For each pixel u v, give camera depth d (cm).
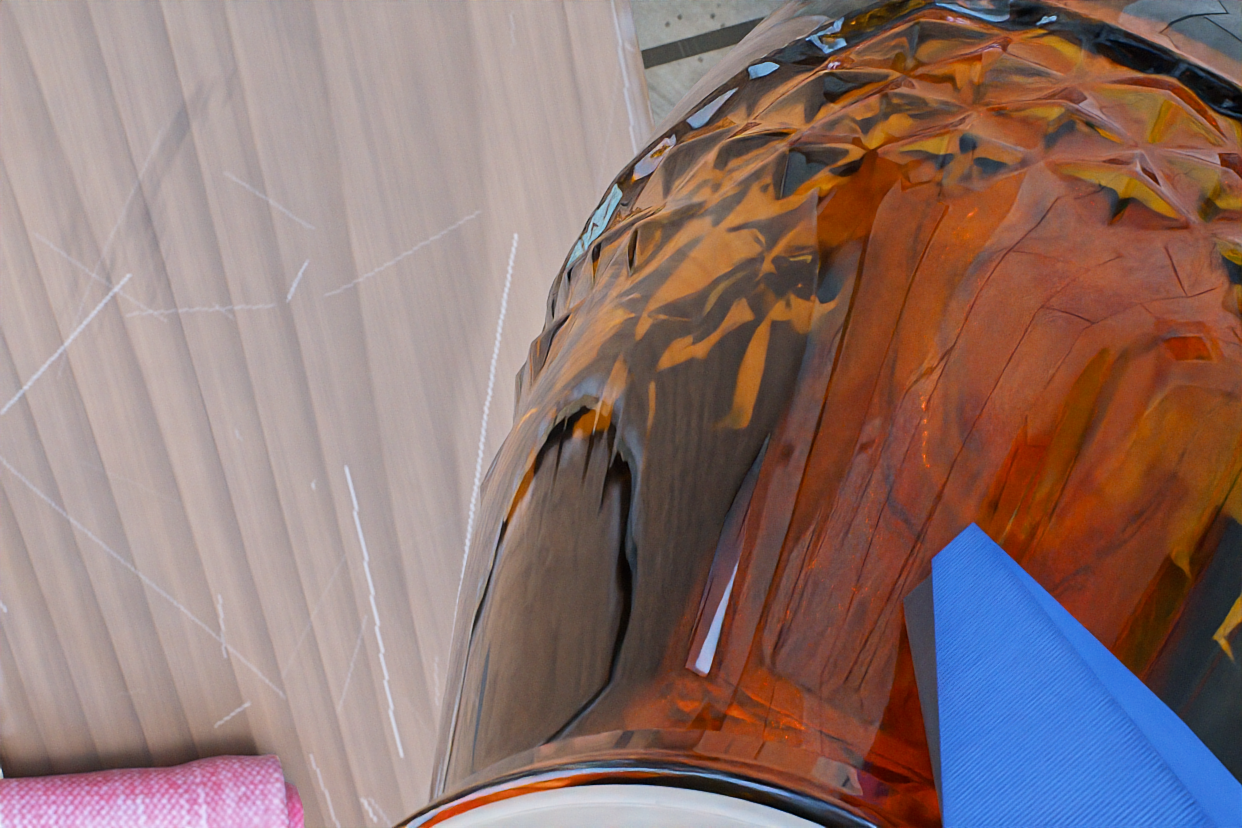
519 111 44.5
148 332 44.2
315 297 44.7
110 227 43.5
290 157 43.9
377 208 44.5
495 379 45.9
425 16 43.7
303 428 45.4
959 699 9.9
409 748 47.7
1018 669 9.7
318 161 44.0
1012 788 8.9
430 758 47.9
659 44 125.0
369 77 43.8
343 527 46.1
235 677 46.5
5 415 44.1
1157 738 8.9
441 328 45.4
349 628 46.7
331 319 44.9
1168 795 8.0
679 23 124.8
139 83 42.9
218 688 46.5
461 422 46.0
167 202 43.6
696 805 9.8
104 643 45.7
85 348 44.0
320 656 46.8
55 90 42.6
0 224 43.1
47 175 43.0
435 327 45.4
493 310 45.5
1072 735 8.9
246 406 45.0
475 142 44.5
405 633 47.0
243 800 45.5
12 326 43.6
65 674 45.7
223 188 43.8
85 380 44.2
